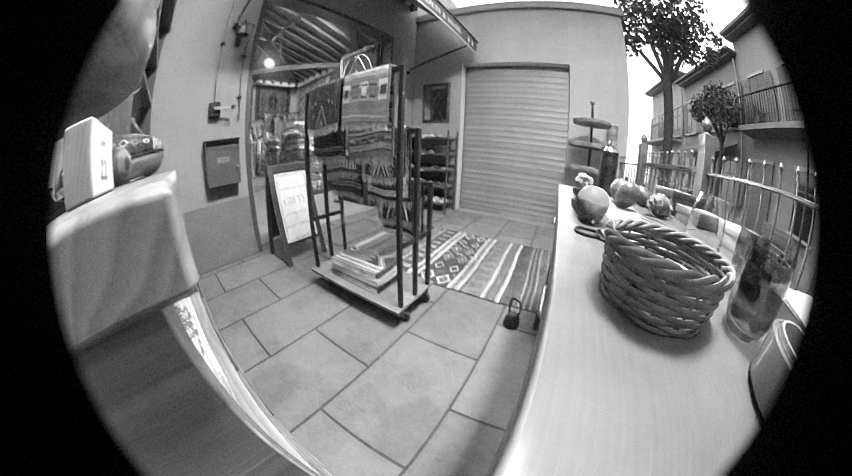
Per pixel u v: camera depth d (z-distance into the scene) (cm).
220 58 101.7
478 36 263.6
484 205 356.2
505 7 225.4
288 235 168.1
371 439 57.9
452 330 118.2
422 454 54.0
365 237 235.7
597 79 208.8
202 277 129.9
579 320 14.9
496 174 333.3
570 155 256.7
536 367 11.5
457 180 346.8
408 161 108.2
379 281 125.6
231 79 121.1
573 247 28.6
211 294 114.8
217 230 144.4
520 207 329.3
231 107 122.5
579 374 10.3
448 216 322.3
